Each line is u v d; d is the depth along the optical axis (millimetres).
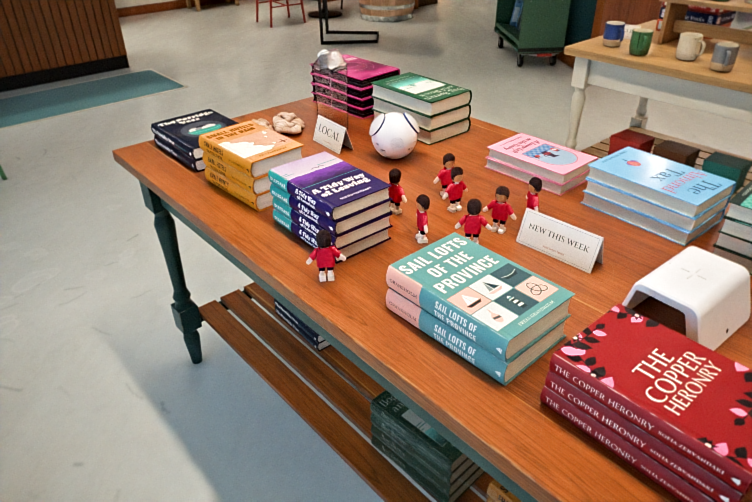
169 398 1840
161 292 2312
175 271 1761
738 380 708
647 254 1118
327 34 6061
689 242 1148
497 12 5398
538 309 844
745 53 2414
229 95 4399
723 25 2649
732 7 2298
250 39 5916
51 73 4713
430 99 1544
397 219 1243
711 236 1170
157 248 2588
